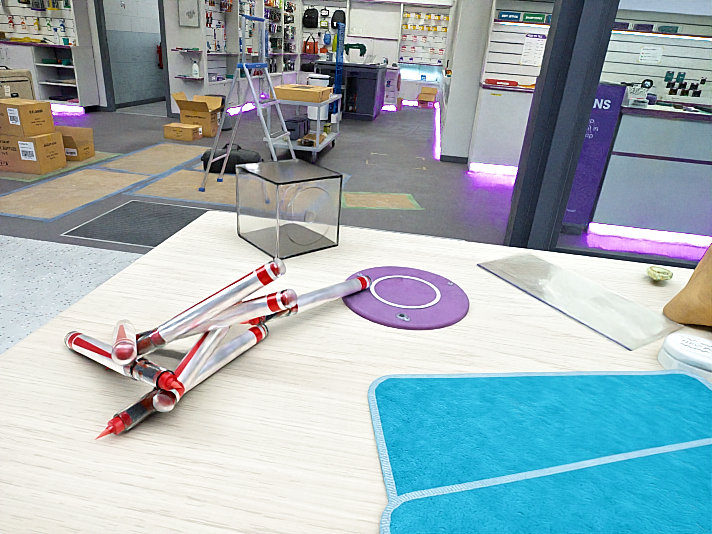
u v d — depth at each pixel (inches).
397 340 13.81
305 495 8.85
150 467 9.16
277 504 8.63
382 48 431.52
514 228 88.19
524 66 200.39
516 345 14.02
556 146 76.34
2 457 9.10
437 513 8.50
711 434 10.98
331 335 13.80
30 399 10.57
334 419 10.71
